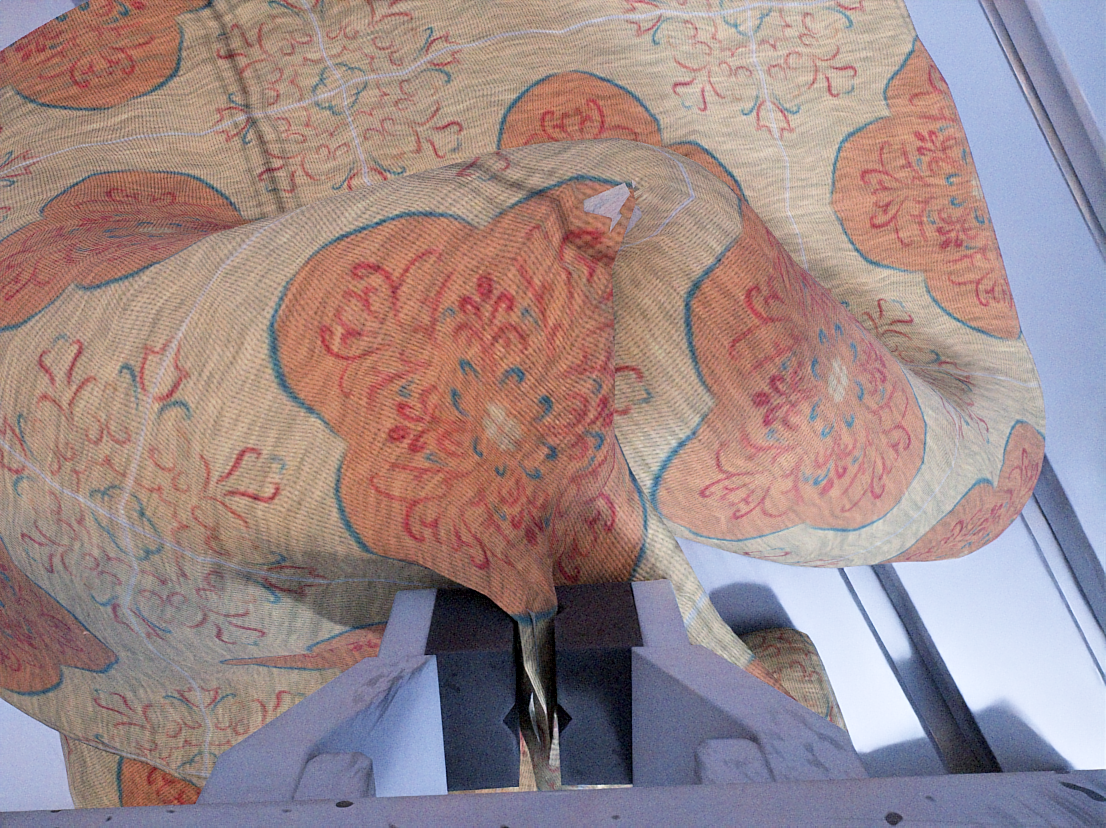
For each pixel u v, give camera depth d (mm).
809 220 179
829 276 180
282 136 168
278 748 79
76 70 168
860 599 205
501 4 168
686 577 113
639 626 100
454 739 99
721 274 103
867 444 127
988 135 184
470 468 106
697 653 93
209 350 103
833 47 177
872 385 126
